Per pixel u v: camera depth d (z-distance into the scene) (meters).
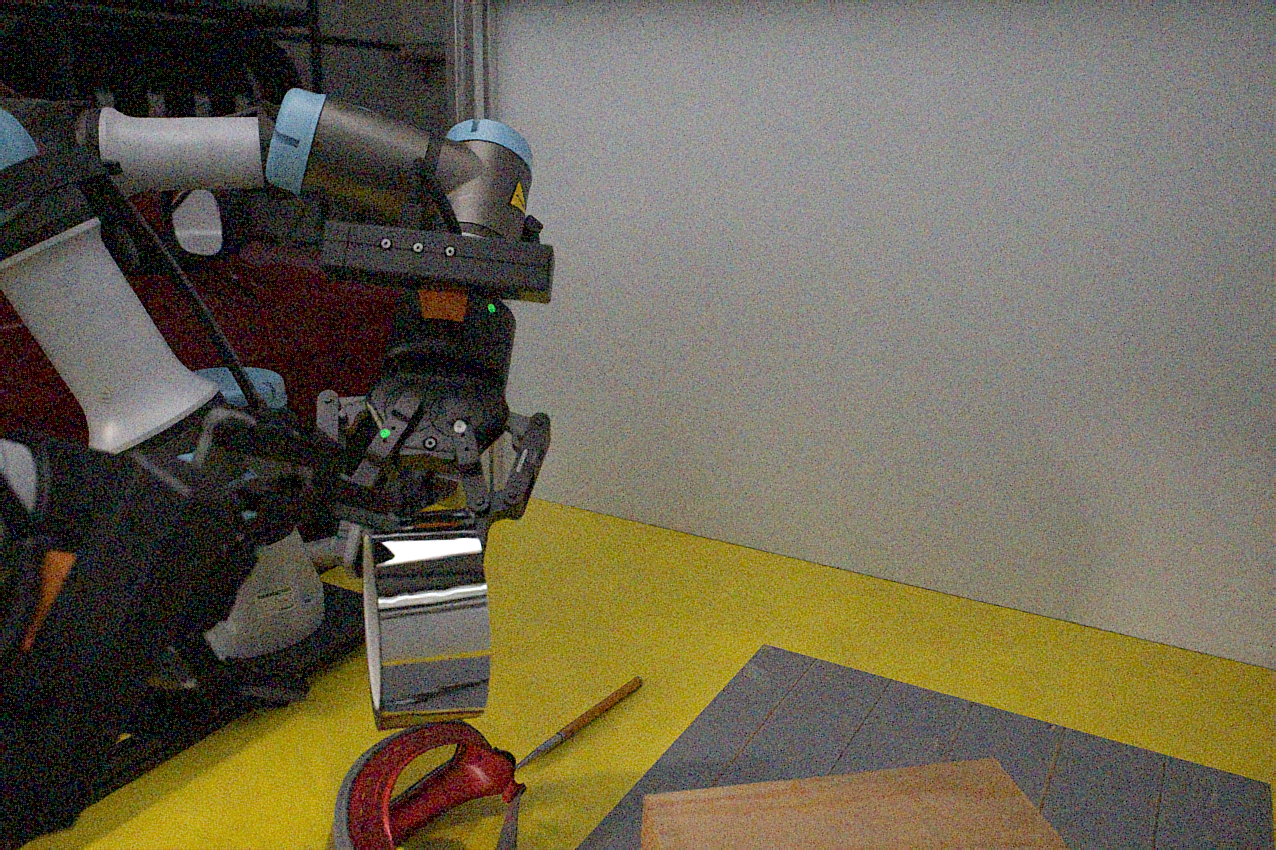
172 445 0.657
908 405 0.990
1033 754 0.758
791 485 1.069
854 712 0.805
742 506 1.103
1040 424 0.936
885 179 0.952
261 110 0.726
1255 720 0.812
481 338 0.608
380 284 0.575
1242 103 0.807
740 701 0.816
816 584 1.027
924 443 0.991
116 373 0.648
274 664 0.498
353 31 6.334
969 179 0.917
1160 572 0.915
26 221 0.610
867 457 1.022
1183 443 0.882
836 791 0.562
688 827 0.531
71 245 0.628
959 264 0.938
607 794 0.702
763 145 1.001
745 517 1.104
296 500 0.447
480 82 1.103
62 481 0.367
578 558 1.072
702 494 1.123
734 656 0.886
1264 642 0.887
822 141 0.973
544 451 0.614
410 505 2.509
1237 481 0.869
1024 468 0.951
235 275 1.997
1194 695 0.845
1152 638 0.931
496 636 0.908
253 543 0.434
